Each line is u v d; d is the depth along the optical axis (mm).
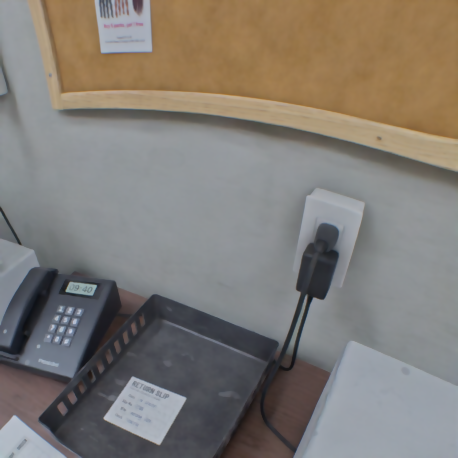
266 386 502
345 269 424
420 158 295
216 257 584
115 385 595
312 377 591
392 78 267
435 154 284
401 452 318
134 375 607
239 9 290
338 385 377
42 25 396
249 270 566
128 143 508
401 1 235
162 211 575
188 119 430
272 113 350
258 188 455
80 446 524
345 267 422
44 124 559
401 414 346
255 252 535
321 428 345
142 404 568
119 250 704
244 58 323
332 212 382
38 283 642
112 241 696
